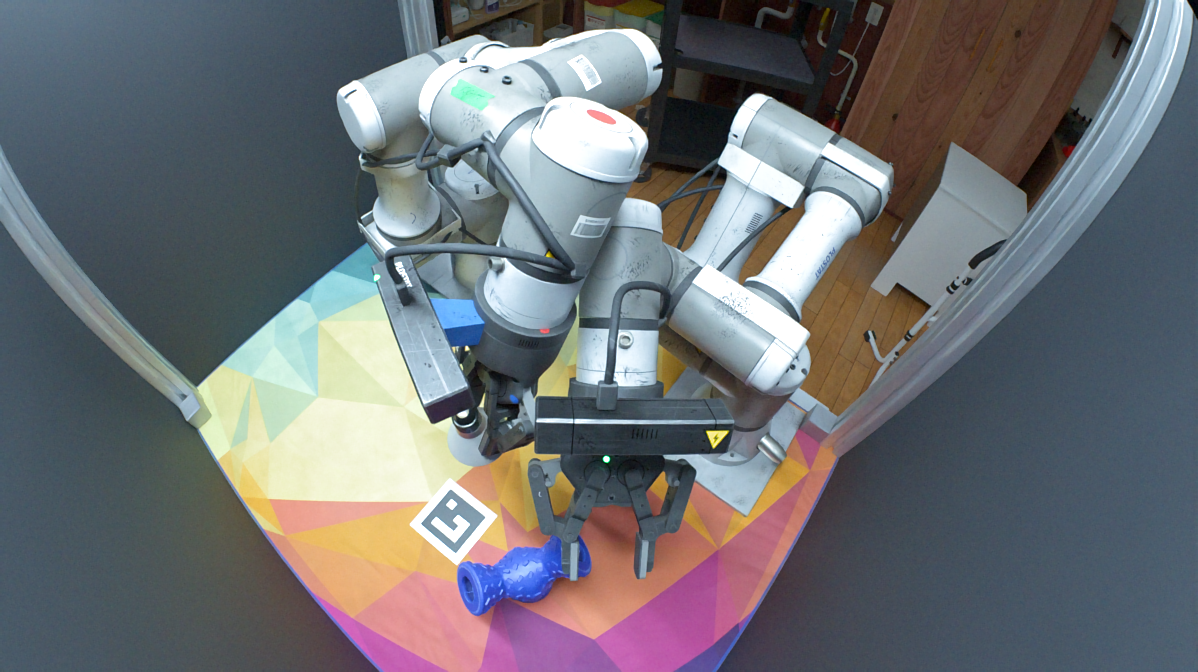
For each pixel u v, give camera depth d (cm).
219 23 40.9
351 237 82.4
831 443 67.1
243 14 42.8
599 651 52.9
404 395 70.1
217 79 45.5
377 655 50.2
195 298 60.2
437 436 67.0
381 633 51.8
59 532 16.6
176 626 22.5
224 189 55.8
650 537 38.0
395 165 47.7
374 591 54.6
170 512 35.2
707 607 56.3
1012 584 17.8
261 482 60.6
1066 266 28.1
